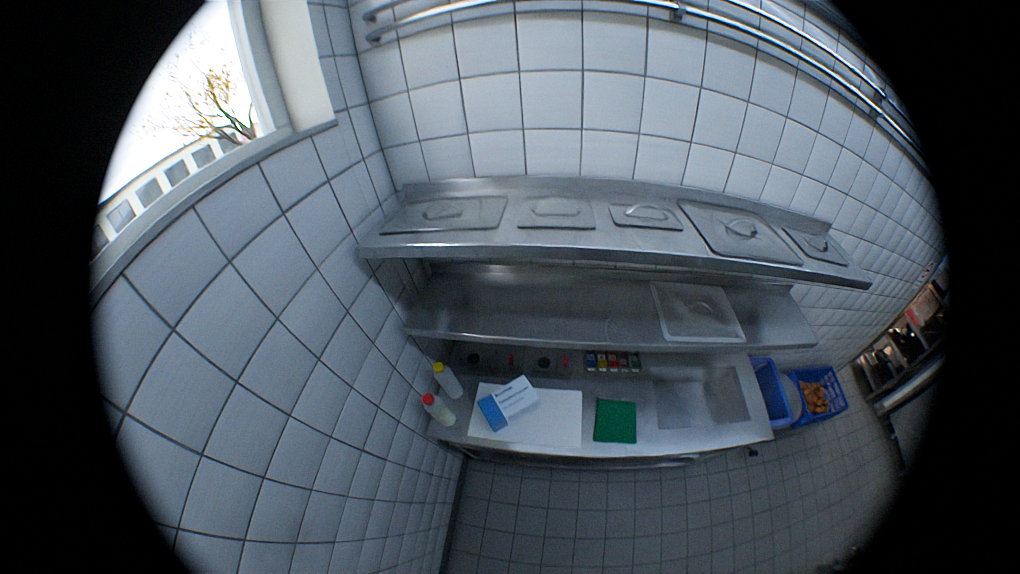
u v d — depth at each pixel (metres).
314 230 0.453
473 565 1.068
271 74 0.305
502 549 1.148
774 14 0.179
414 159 0.661
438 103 0.536
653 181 0.618
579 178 0.640
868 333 0.816
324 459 0.451
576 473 1.485
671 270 0.834
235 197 0.251
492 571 1.040
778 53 0.250
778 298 0.741
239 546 0.154
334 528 0.411
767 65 0.288
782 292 0.760
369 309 0.675
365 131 0.548
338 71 0.386
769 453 1.250
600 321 0.755
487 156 0.641
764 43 0.250
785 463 1.141
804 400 1.007
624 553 1.048
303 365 0.434
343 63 0.388
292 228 0.394
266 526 0.234
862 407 1.095
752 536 0.863
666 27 0.319
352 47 0.390
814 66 0.202
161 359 0.133
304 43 0.279
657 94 0.447
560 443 0.884
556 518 1.279
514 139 0.598
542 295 0.848
